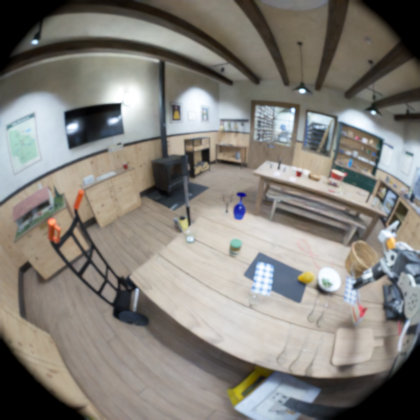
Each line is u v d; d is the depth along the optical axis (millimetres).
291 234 859
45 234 847
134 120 2102
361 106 1723
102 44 658
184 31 859
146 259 1513
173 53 1591
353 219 1397
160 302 492
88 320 704
